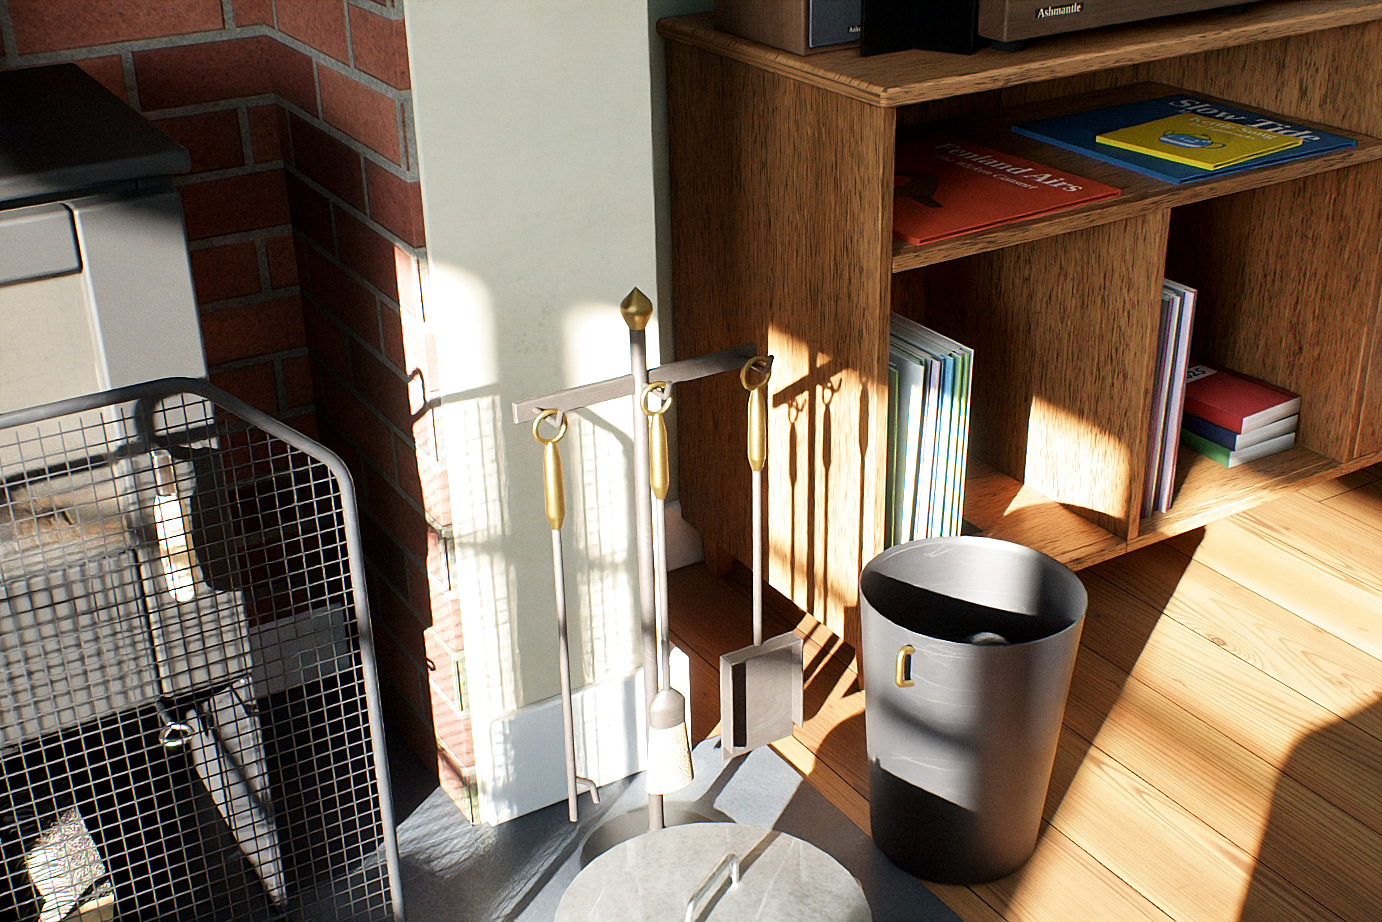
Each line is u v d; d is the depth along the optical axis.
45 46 1.729
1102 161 2.158
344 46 1.637
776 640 1.746
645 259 1.740
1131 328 2.118
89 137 1.414
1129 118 2.319
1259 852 1.829
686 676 1.958
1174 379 2.217
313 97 1.756
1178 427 2.246
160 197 1.363
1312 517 2.524
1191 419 2.454
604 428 1.790
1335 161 2.164
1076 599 1.751
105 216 1.345
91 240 1.346
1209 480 2.376
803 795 1.929
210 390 1.262
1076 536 2.236
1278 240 2.419
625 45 1.639
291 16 1.754
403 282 1.655
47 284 1.705
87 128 1.441
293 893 1.796
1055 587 1.793
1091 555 2.193
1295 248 2.397
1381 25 2.182
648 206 1.719
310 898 1.786
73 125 1.452
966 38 1.848
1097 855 1.830
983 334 2.376
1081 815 1.893
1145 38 1.916
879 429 1.916
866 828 1.881
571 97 1.629
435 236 1.606
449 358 1.662
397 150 1.581
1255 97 2.385
